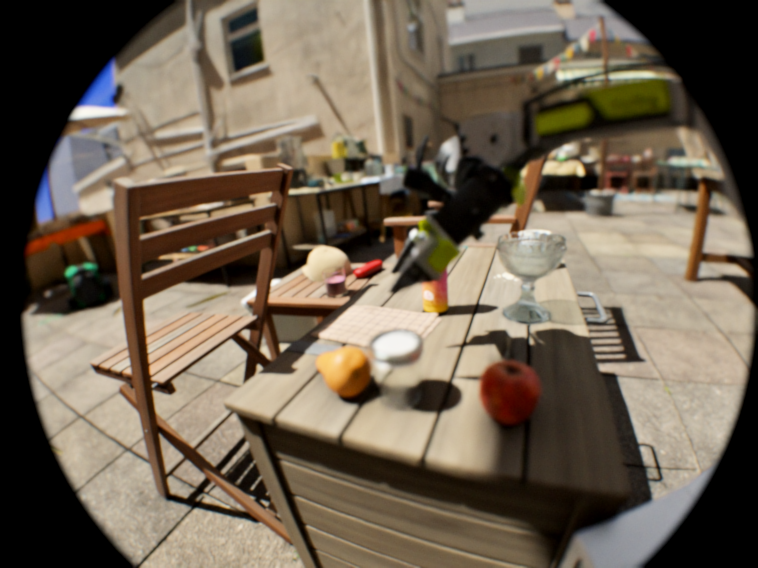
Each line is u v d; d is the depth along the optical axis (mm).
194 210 2573
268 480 532
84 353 1851
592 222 3979
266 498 879
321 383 487
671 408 1004
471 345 546
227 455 1040
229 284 2809
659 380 1151
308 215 3583
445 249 346
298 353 577
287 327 1783
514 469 315
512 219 1103
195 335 877
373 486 428
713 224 3520
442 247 345
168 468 859
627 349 1369
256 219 754
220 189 599
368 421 403
